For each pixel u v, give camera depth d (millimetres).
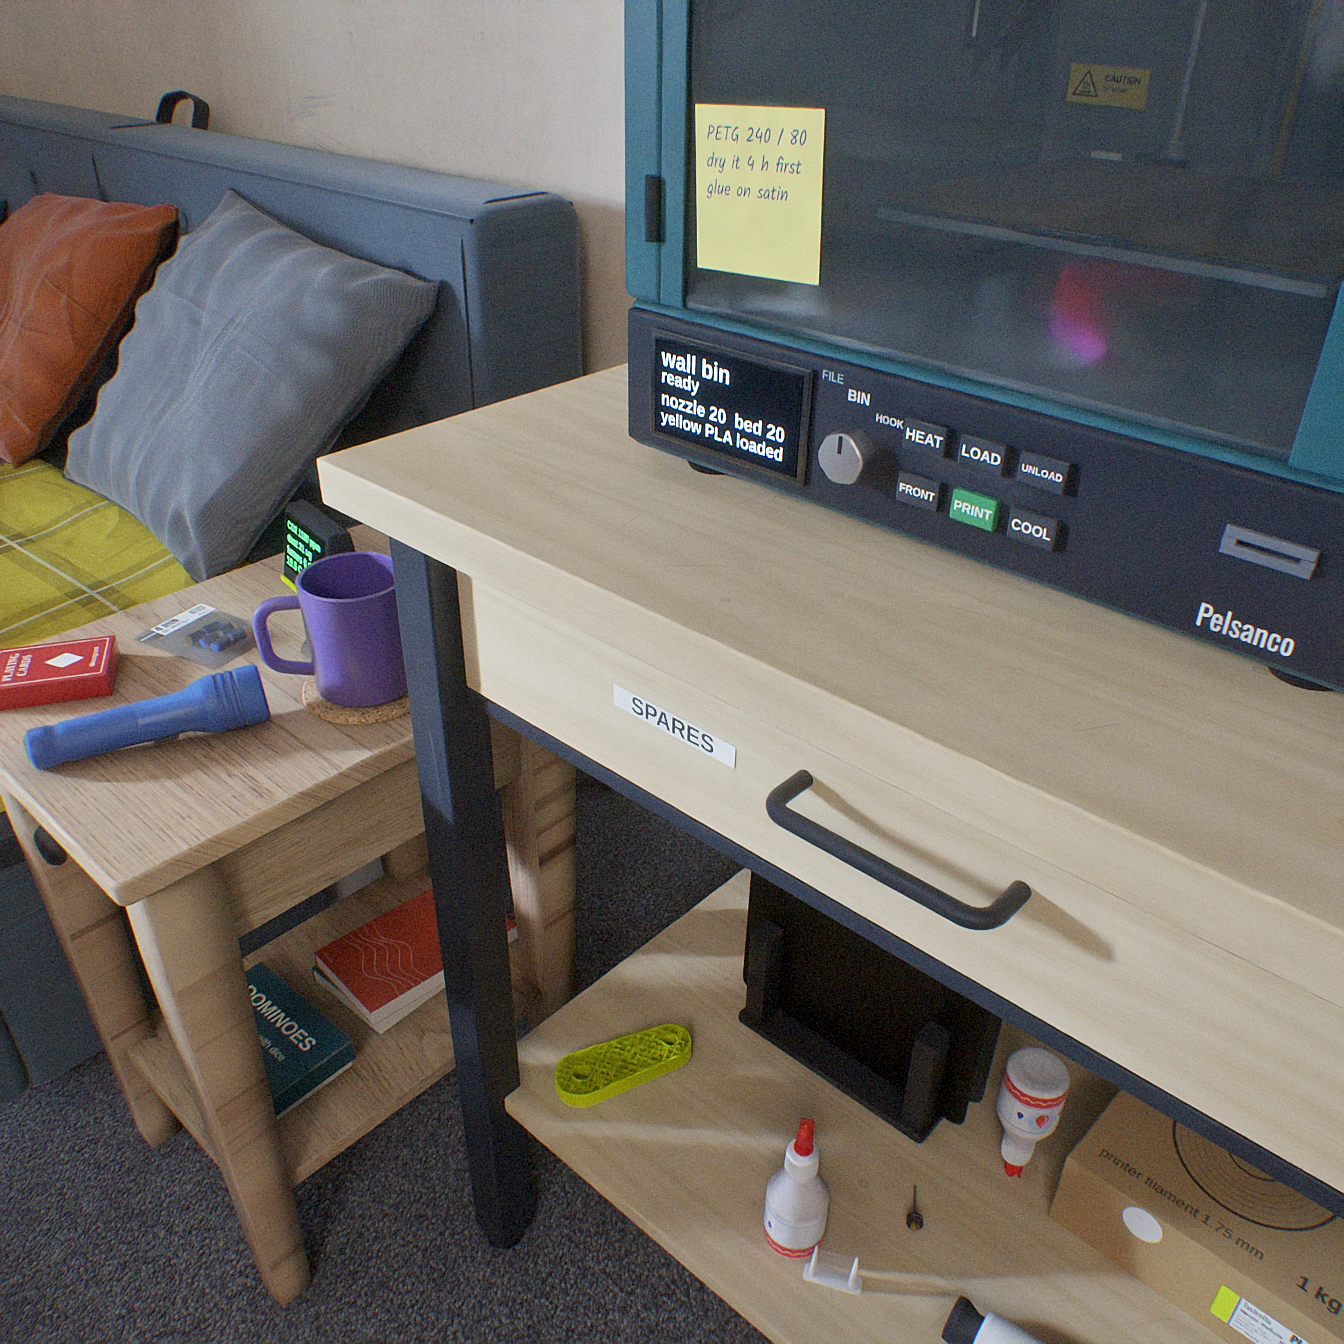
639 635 553
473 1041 950
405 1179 1175
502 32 1364
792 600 553
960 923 499
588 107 1320
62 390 1604
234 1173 950
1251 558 459
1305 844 406
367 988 1148
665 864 1591
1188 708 479
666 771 660
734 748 612
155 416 1341
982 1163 954
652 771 669
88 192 1805
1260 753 452
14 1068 1136
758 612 543
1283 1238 817
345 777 834
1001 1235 900
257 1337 1035
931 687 490
